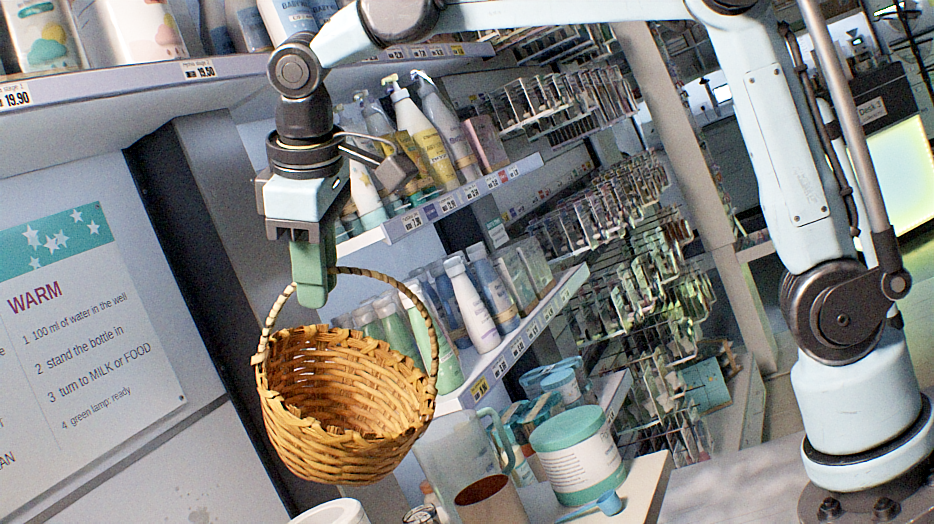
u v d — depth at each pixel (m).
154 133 1.117
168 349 1.091
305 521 1.051
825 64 0.502
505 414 1.647
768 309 4.478
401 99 1.501
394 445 0.757
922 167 4.305
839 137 0.717
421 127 1.492
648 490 0.993
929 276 3.674
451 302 1.562
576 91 2.357
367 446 0.738
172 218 1.144
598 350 2.450
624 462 1.112
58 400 0.895
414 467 1.512
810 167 0.549
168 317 1.111
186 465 1.049
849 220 0.576
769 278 5.071
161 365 1.062
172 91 0.957
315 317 1.238
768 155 0.561
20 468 0.814
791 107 0.545
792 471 0.795
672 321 2.432
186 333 1.132
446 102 1.931
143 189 1.135
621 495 1.015
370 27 0.607
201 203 1.116
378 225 1.251
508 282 1.602
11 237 0.902
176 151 1.110
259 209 0.713
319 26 1.305
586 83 2.499
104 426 0.944
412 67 1.629
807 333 0.564
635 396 2.044
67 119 0.835
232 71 0.997
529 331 1.526
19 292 0.891
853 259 0.569
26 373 0.865
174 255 1.151
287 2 1.207
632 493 1.006
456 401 1.233
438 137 1.525
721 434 2.556
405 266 1.728
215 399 1.137
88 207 1.031
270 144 0.669
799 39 7.192
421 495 1.500
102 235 1.039
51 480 0.846
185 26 1.175
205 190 1.111
